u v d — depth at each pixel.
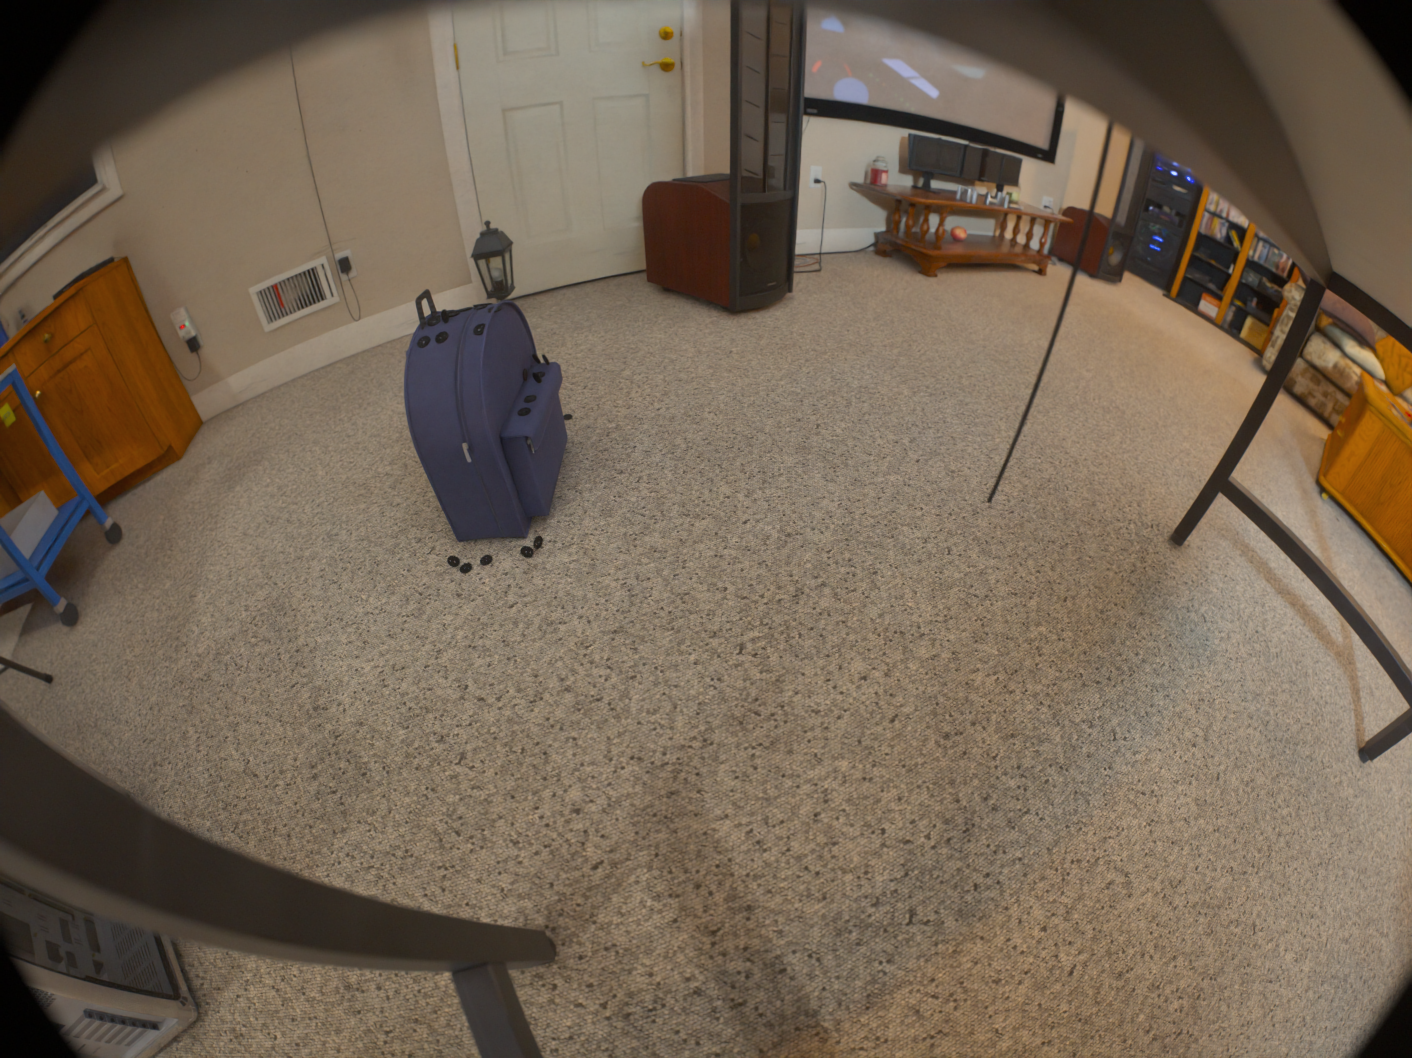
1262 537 0.925
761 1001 0.426
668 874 0.536
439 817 0.565
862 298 1.843
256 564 0.875
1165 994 0.332
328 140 1.092
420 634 0.771
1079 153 2.472
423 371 0.710
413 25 0.956
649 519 0.961
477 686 0.710
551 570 0.873
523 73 1.269
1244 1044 0.219
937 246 2.064
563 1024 0.398
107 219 0.702
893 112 1.880
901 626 0.788
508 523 0.891
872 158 2.072
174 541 0.928
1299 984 0.236
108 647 0.668
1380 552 0.867
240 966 0.346
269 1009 0.319
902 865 0.533
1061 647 0.744
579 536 0.931
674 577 0.863
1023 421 0.415
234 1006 0.300
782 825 0.579
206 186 0.917
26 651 0.588
